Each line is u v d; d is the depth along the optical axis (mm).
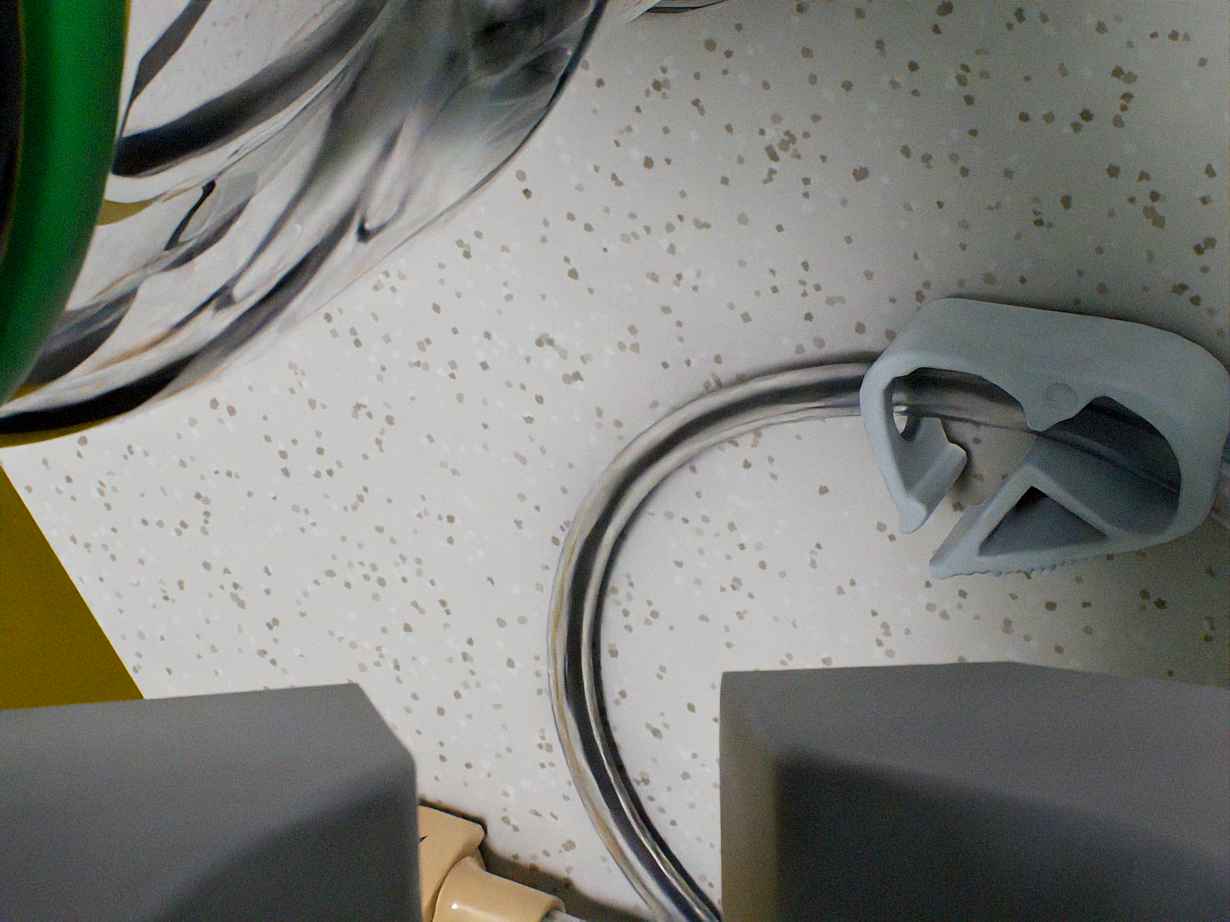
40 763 89
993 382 191
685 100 205
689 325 213
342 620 245
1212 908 65
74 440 252
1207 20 182
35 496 258
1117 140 189
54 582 1278
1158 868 67
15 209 89
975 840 75
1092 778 76
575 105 210
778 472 215
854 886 82
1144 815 71
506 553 232
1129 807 72
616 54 206
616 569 227
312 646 248
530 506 229
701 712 229
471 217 219
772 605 221
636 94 206
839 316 206
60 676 1243
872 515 212
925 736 86
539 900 240
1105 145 190
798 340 209
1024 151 193
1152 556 202
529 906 240
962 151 195
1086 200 192
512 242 218
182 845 71
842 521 214
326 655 248
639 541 225
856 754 83
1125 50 186
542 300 219
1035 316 194
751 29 199
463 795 247
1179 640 204
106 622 260
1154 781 75
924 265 201
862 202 201
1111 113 188
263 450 241
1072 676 102
